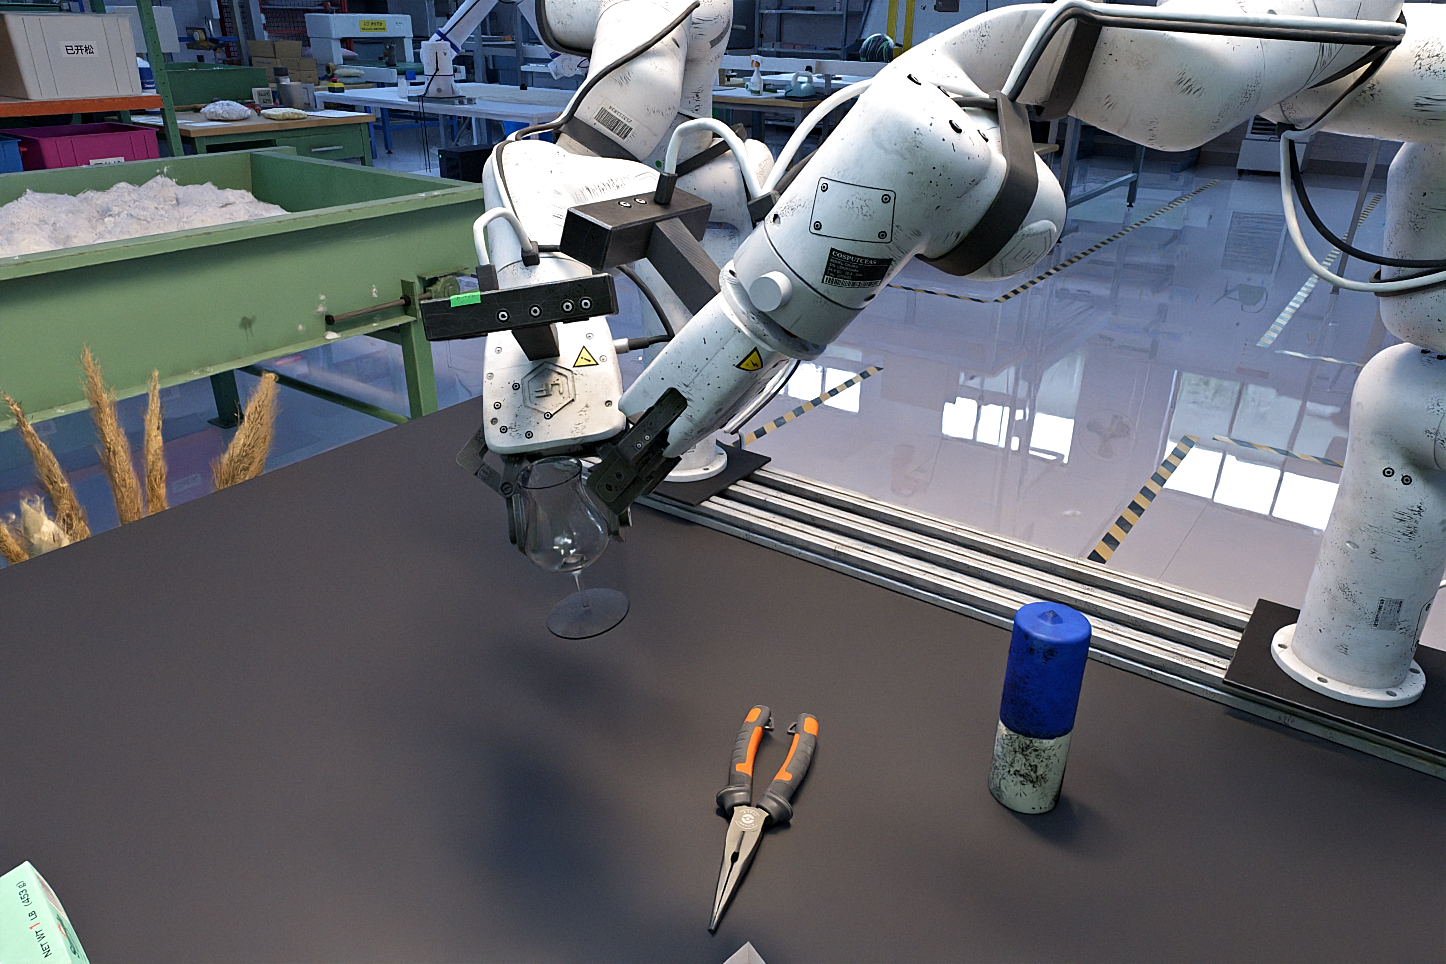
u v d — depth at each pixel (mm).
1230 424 3573
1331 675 934
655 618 1094
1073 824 827
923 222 511
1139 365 4154
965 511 2925
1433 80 639
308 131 4692
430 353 2744
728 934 724
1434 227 737
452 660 1019
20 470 3082
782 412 3617
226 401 3400
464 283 5200
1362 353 4338
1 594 1120
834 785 864
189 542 1232
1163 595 1097
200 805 833
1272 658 981
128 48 3982
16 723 924
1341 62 610
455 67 9676
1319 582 931
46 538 1302
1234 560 2687
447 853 789
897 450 3321
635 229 565
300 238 2386
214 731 916
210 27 10385
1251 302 5077
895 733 927
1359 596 896
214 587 1139
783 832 814
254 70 5213
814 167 521
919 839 809
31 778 860
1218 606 1076
